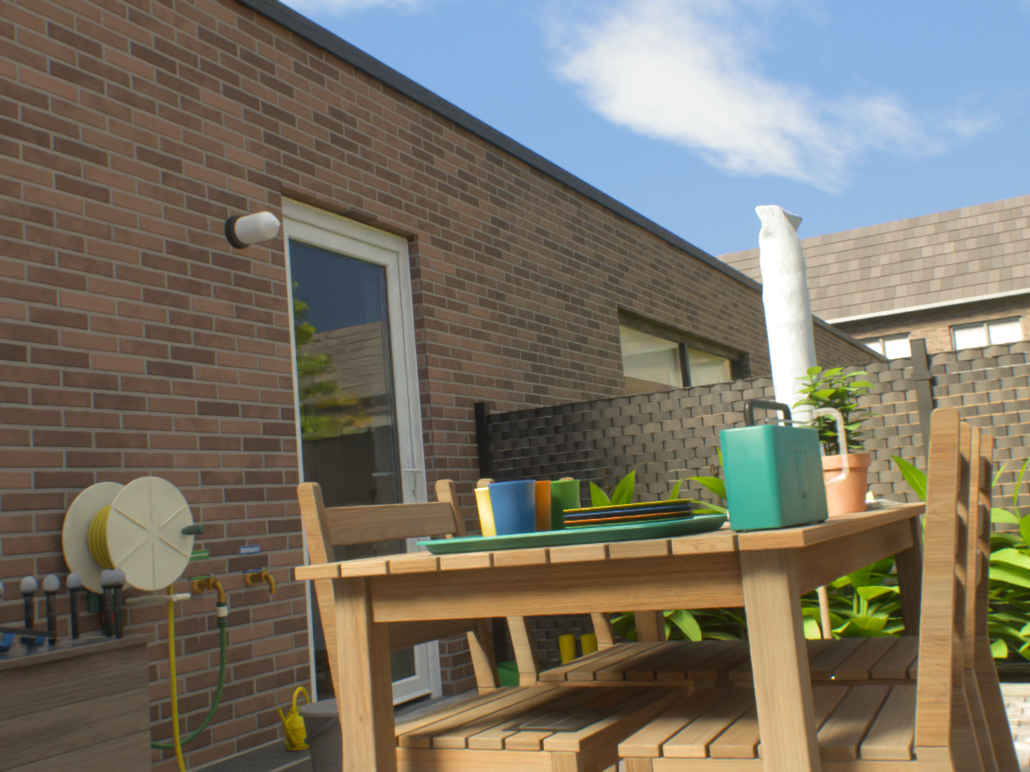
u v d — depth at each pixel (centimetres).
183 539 334.7
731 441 143.5
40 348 323.5
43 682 245.6
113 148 359.7
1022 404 439.1
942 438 140.7
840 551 176.4
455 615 161.3
